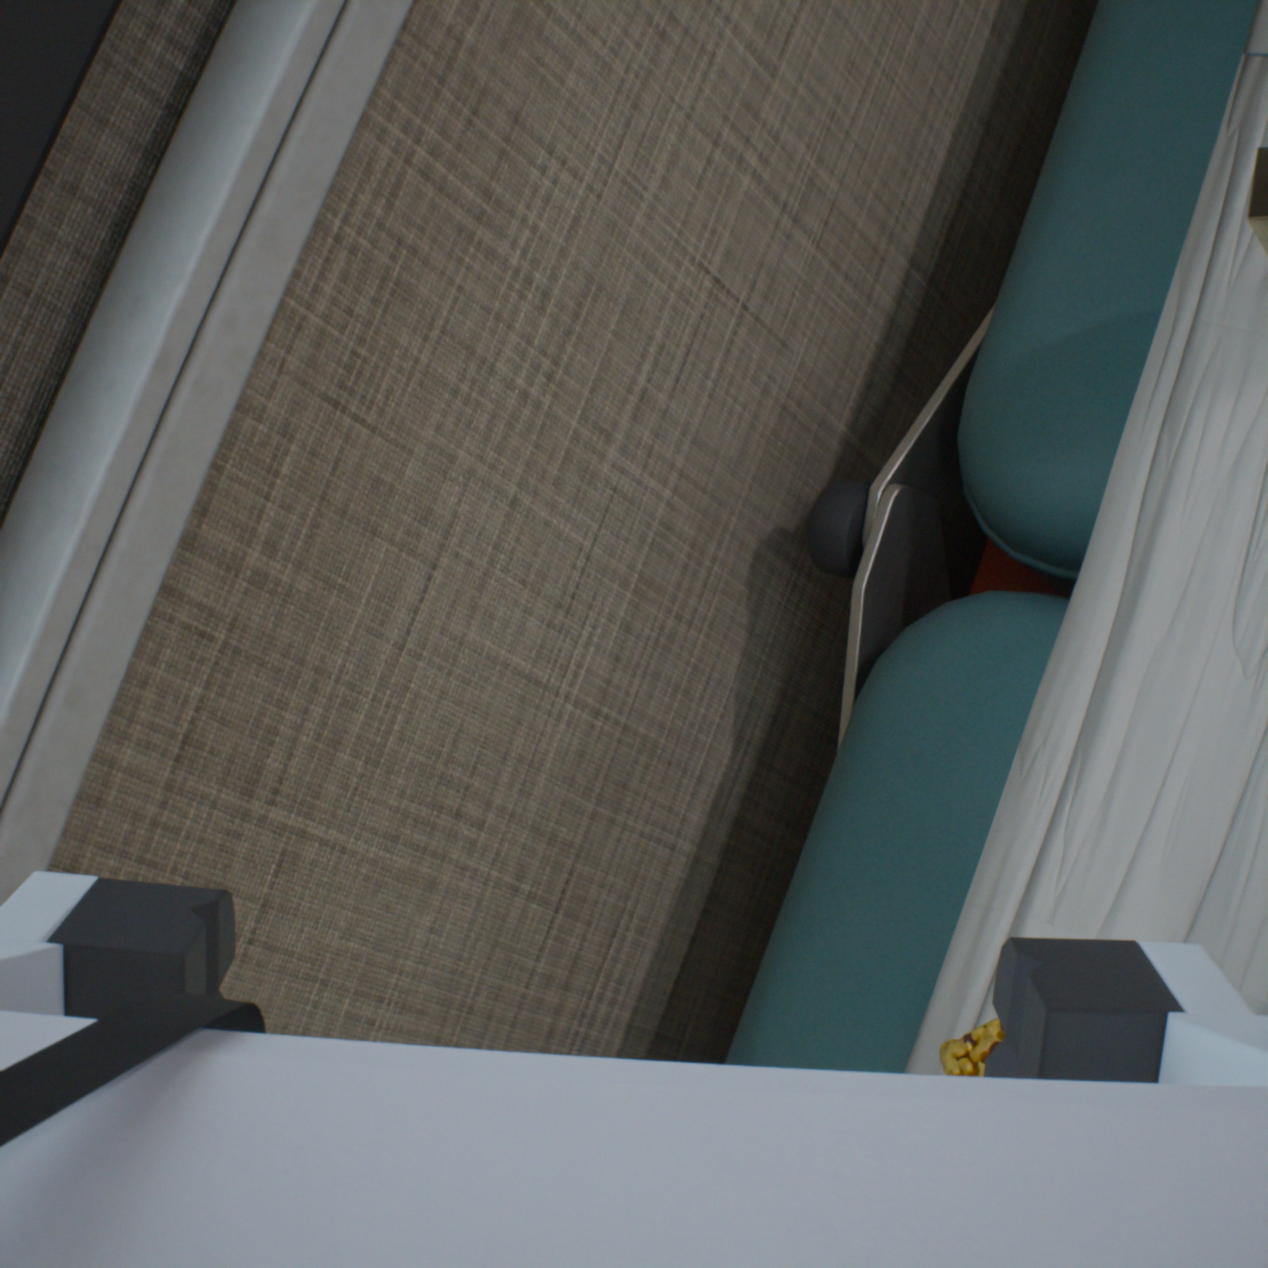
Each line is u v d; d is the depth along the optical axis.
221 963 0.142
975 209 0.799
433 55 0.549
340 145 0.471
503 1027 0.662
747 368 0.697
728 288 0.679
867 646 0.694
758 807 0.759
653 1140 0.086
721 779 0.735
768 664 0.745
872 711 0.666
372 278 0.549
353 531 0.563
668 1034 0.742
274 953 0.571
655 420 0.662
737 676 0.730
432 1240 0.076
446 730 0.611
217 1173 0.080
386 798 0.596
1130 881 0.594
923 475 0.712
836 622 0.777
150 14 0.471
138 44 0.471
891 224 0.752
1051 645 0.639
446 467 0.588
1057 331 0.674
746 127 0.669
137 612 0.452
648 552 0.673
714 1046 0.769
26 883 0.139
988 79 0.788
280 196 0.460
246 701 0.544
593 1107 0.089
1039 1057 0.131
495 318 0.591
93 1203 0.077
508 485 0.611
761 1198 0.082
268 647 0.546
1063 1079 0.131
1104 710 0.617
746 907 0.766
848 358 0.746
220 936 0.141
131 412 0.442
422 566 0.588
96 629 0.444
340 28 0.465
